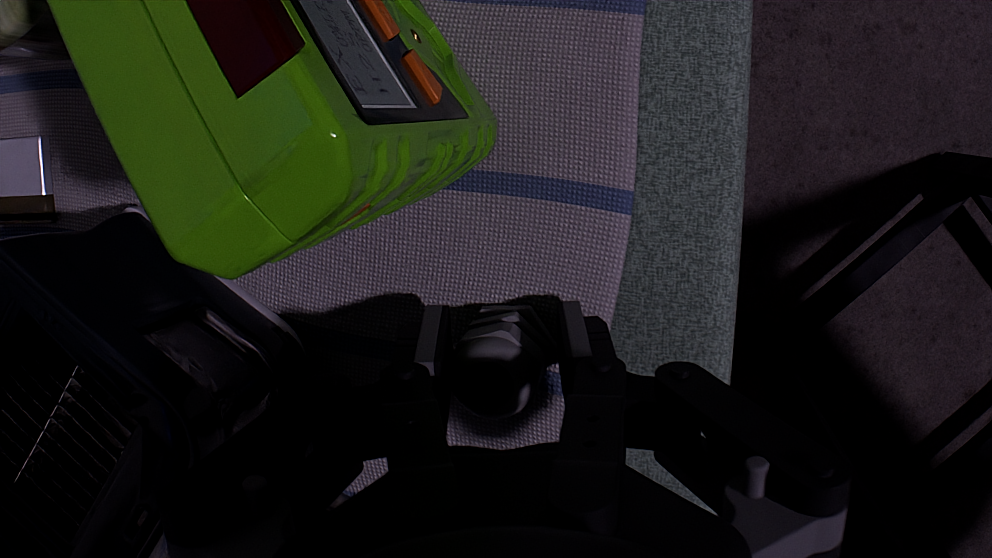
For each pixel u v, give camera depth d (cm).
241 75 10.3
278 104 10.2
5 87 23.9
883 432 101.6
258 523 11.5
